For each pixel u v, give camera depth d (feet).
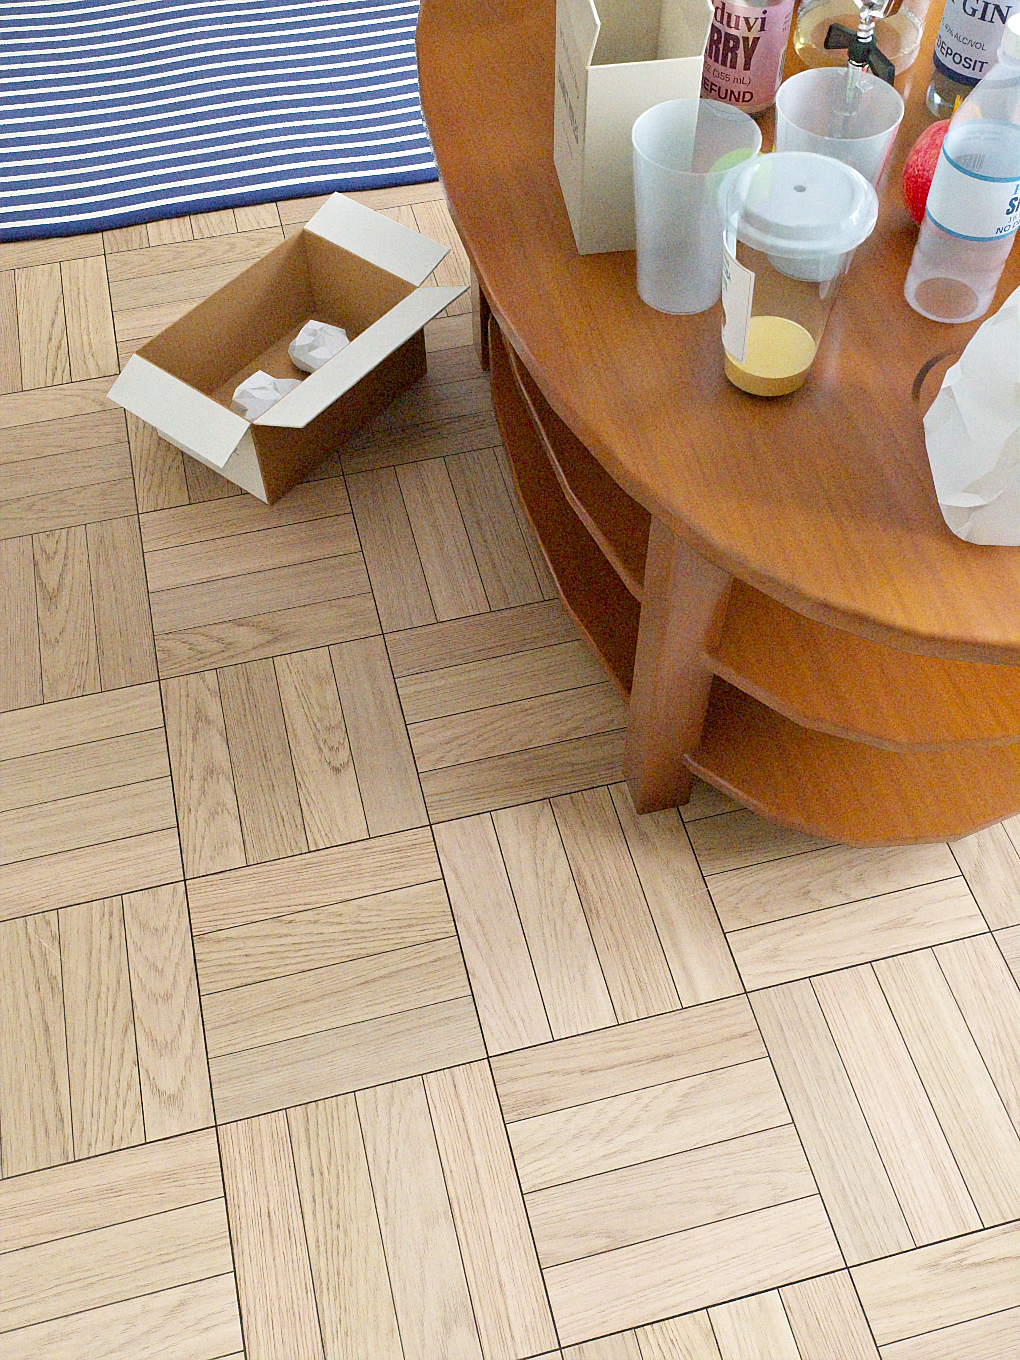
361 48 6.561
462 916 3.986
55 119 6.242
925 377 3.098
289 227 5.817
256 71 6.457
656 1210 3.512
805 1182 3.549
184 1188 3.553
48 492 4.956
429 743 4.328
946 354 3.141
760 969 3.885
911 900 4.003
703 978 3.871
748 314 2.854
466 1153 3.598
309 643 4.557
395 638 4.566
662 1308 3.379
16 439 5.111
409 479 4.978
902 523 2.849
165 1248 3.469
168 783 4.252
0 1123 3.654
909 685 3.428
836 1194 3.531
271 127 6.192
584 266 3.330
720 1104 3.666
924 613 2.714
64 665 4.514
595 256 3.351
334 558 4.767
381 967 3.898
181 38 6.624
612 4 3.240
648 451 2.973
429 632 4.579
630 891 4.028
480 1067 3.730
